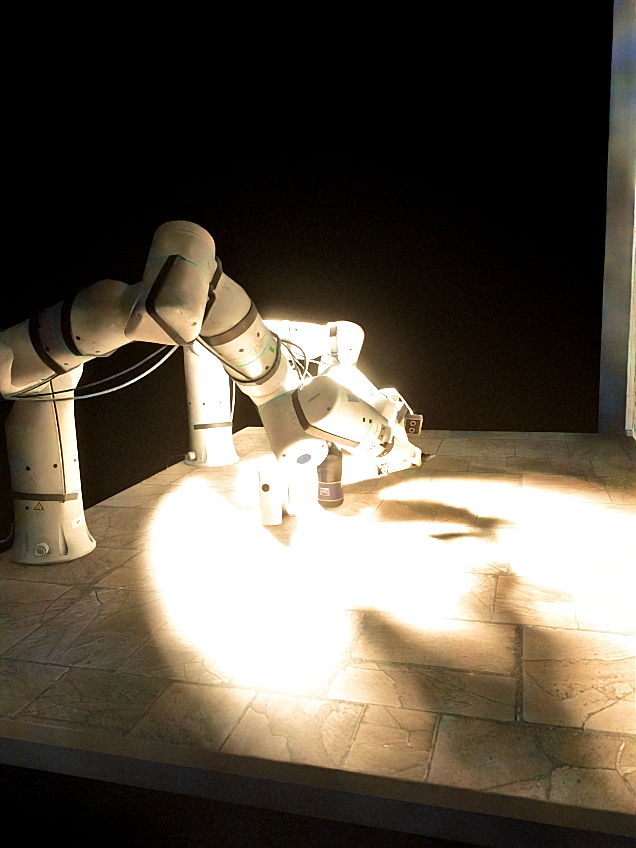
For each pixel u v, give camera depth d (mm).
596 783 694
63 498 1330
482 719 803
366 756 746
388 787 716
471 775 711
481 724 794
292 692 871
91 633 1044
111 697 874
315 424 1268
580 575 1191
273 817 1937
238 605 1121
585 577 1182
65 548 1348
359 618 1062
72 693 885
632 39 3480
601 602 1087
